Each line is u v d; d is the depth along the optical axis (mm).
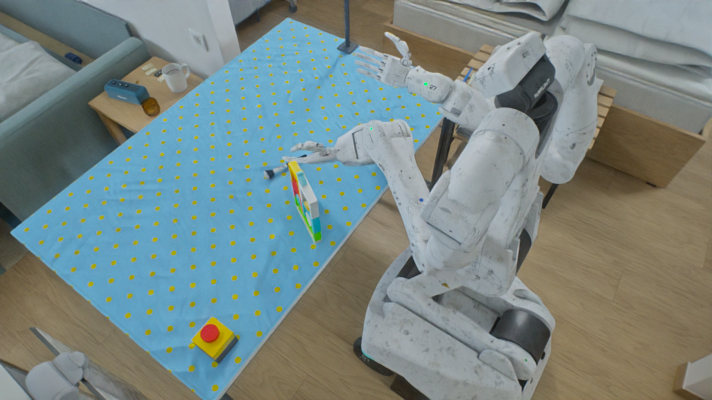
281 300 1095
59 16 2351
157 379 1732
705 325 1802
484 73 741
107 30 2144
